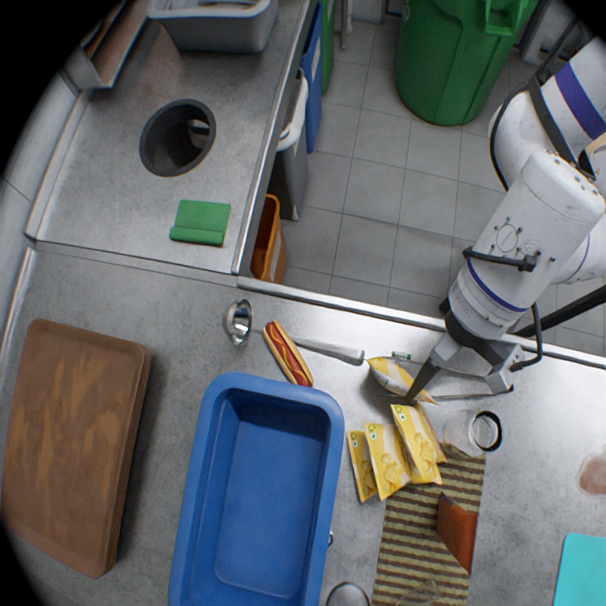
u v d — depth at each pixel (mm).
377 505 661
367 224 1688
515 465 675
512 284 371
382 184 1725
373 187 1722
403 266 1654
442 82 1529
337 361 706
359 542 649
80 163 781
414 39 1441
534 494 666
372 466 627
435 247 1672
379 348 711
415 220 1695
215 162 779
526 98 425
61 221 754
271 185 1419
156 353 704
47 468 625
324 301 710
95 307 719
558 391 701
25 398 647
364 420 687
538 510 661
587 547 644
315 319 720
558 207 309
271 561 638
